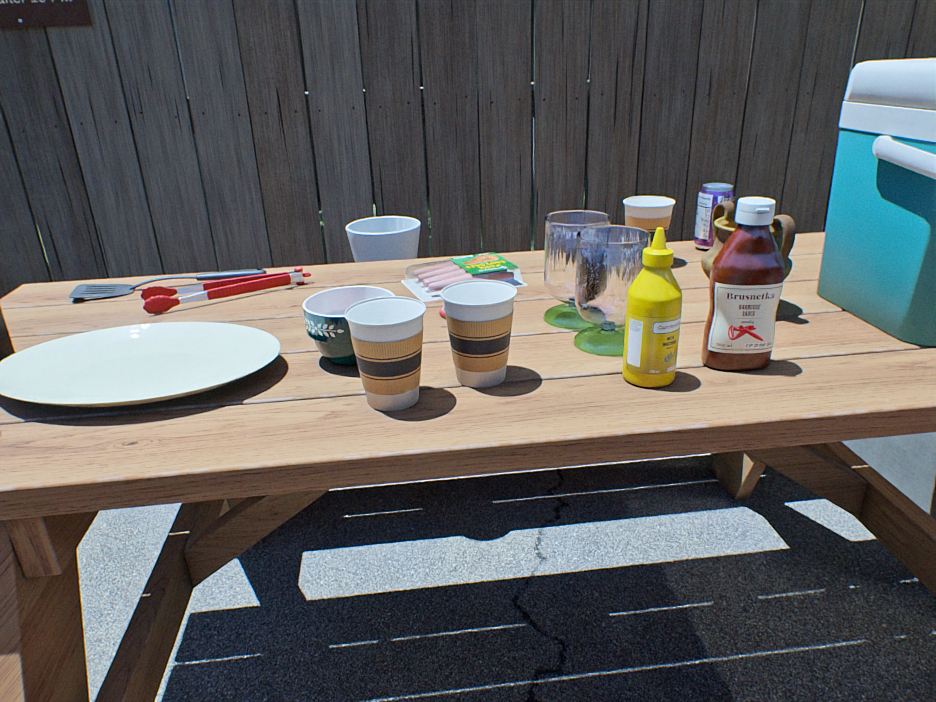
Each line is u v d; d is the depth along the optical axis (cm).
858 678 131.3
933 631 141.0
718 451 74.6
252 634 146.6
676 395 79.4
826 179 201.6
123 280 129.3
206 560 113.5
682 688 130.7
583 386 82.3
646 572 159.7
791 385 80.7
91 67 168.7
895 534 117.2
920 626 142.3
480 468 72.0
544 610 150.0
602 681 132.7
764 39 184.0
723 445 74.3
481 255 124.7
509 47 177.7
